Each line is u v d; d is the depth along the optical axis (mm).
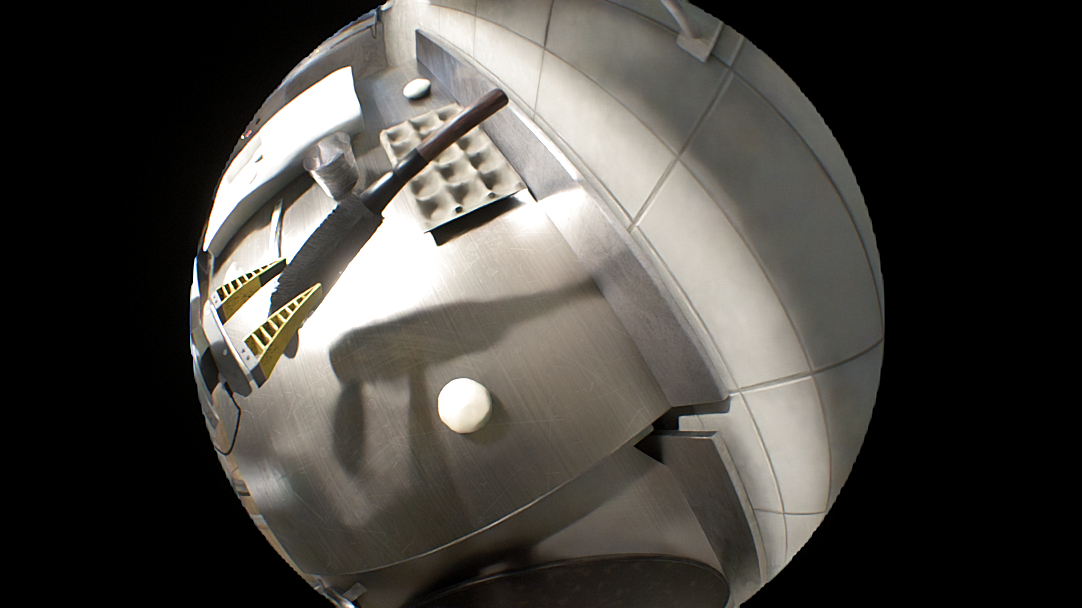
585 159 312
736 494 267
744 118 131
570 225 389
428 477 315
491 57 336
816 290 143
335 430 314
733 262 209
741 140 145
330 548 256
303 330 343
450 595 278
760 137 130
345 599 259
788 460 210
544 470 333
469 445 333
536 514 382
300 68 580
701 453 313
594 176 316
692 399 319
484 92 387
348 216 238
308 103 429
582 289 404
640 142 230
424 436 329
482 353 366
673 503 402
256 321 333
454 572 337
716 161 175
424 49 486
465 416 311
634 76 187
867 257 82
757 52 71
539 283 400
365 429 321
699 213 217
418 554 281
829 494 132
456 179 432
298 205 398
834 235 110
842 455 126
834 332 135
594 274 398
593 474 407
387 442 321
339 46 673
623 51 175
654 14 118
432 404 341
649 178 247
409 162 243
